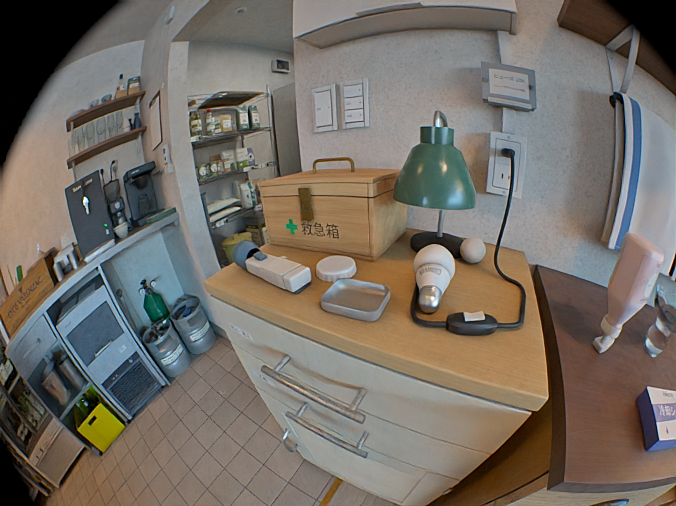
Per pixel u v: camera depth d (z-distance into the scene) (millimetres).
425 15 194
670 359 155
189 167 921
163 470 736
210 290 373
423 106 366
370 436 380
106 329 763
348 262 365
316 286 339
